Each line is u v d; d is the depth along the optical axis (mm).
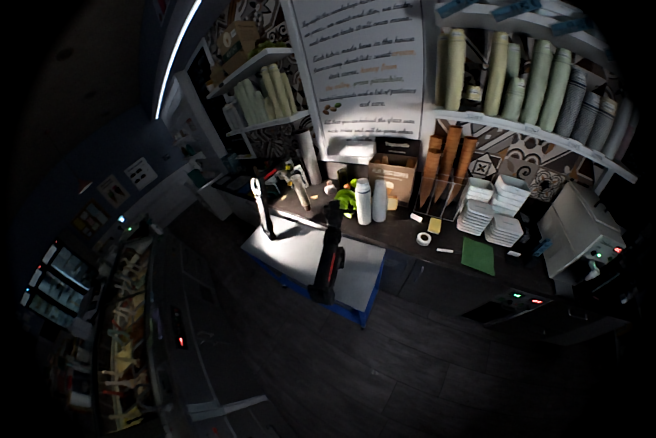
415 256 772
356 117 923
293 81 933
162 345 565
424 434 535
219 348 971
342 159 1215
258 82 1057
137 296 900
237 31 599
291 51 748
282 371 1095
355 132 1005
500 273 544
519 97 289
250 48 725
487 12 159
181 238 2931
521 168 545
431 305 1079
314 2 474
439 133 730
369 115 871
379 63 624
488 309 731
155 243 1352
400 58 558
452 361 871
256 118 1105
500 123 386
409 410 708
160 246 1299
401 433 591
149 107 1808
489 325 821
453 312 972
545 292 381
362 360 1076
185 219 3535
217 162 2351
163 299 818
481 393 598
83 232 1494
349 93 827
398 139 861
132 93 1449
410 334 1133
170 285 1017
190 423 294
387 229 903
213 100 1471
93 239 1733
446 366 861
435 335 1064
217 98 1414
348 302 693
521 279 480
